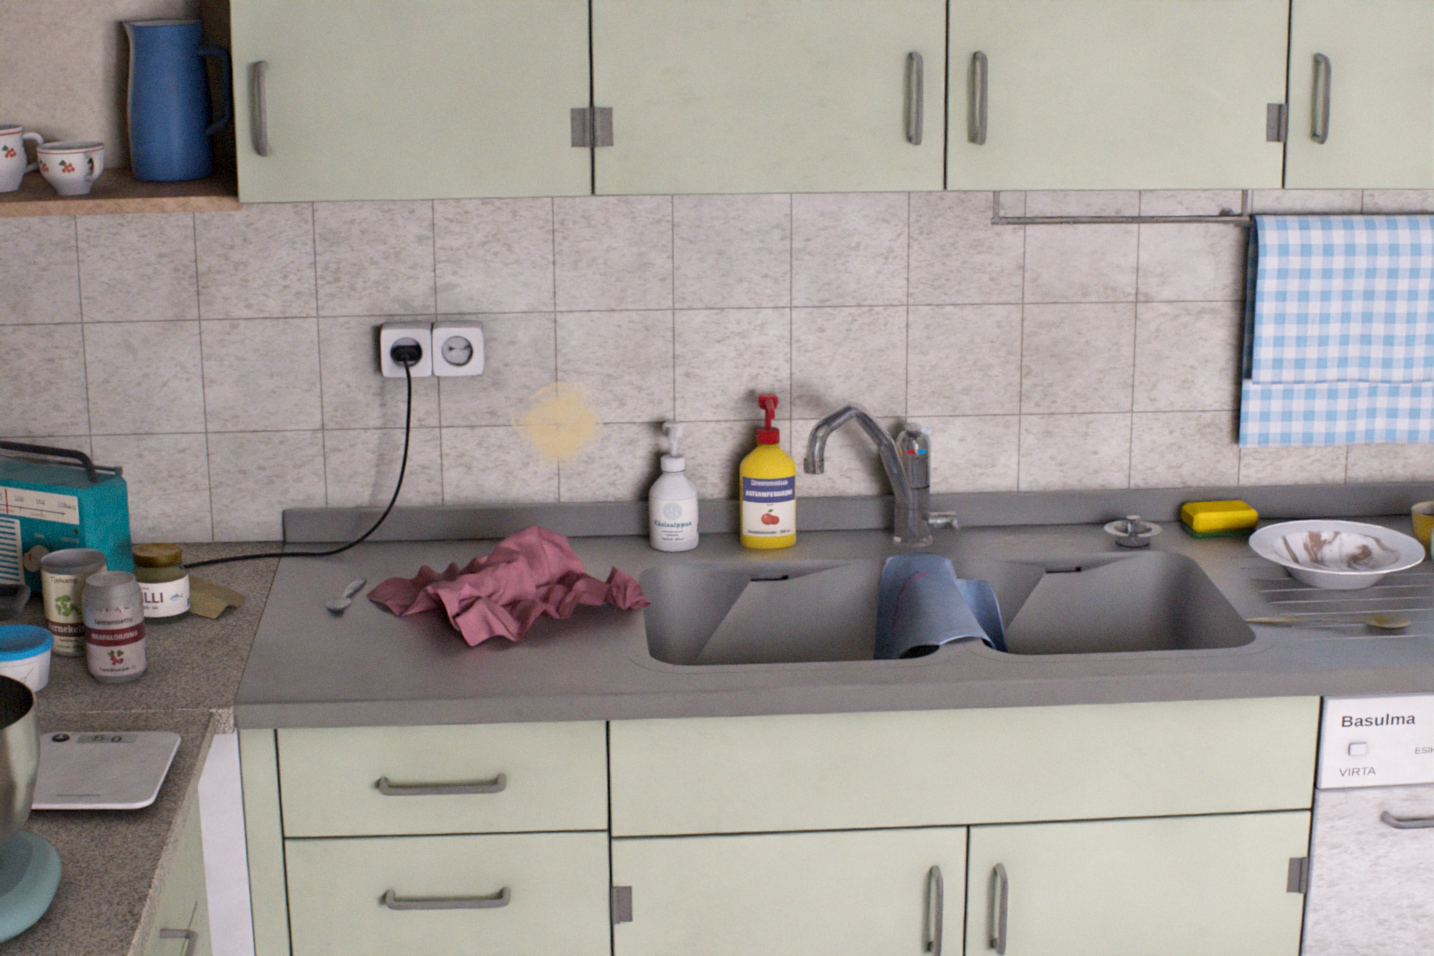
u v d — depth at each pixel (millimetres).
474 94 2747
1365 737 2760
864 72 2772
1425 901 2829
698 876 2748
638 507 3208
